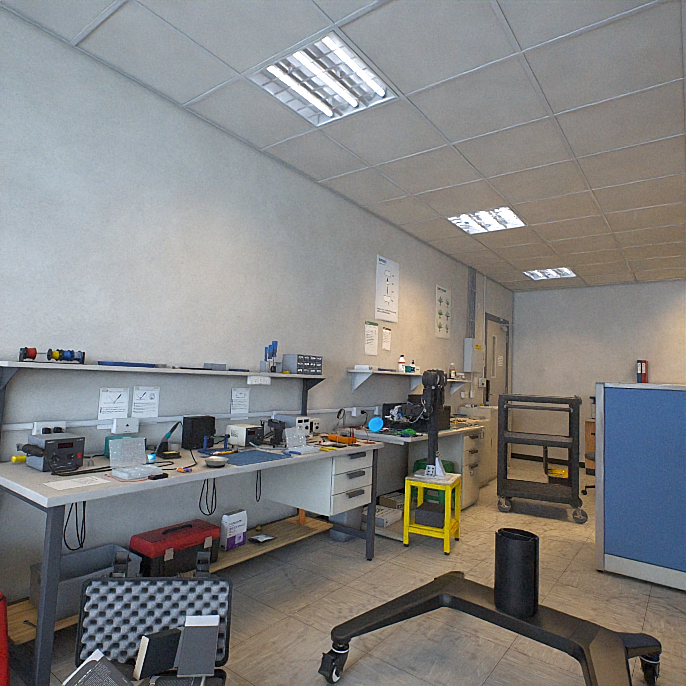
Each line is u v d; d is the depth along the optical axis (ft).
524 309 24.254
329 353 12.150
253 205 10.091
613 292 21.858
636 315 21.218
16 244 6.539
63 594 5.967
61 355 6.619
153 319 8.190
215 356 9.246
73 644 6.324
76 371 7.159
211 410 9.157
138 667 4.658
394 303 14.817
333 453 8.530
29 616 6.009
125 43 7.064
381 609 6.314
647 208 12.549
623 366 21.349
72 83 7.155
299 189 11.283
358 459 9.334
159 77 7.853
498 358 22.741
